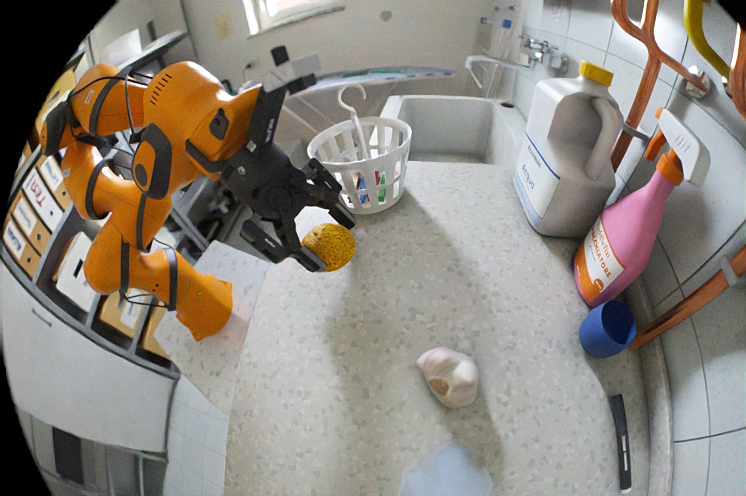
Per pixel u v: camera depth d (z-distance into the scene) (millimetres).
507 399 265
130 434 597
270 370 286
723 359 131
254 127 173
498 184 447
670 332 230
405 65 1141
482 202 421
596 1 169
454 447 242
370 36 959
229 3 498
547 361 284
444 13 820
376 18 852
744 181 84
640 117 211
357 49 1031
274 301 336
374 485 222
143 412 745
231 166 195
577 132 263
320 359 294
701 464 113
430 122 896
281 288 346
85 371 403
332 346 302
